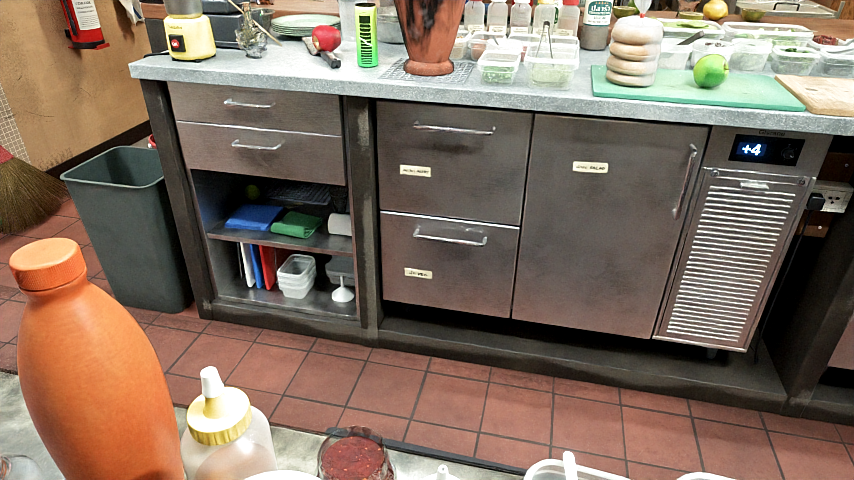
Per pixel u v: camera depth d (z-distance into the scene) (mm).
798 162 1326
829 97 1272
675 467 1498
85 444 439
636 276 1558
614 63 1328
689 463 1509
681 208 1384
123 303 2056
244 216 1916
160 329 1955
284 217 1909
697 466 1501
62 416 423
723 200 1409
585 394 1718
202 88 1545
